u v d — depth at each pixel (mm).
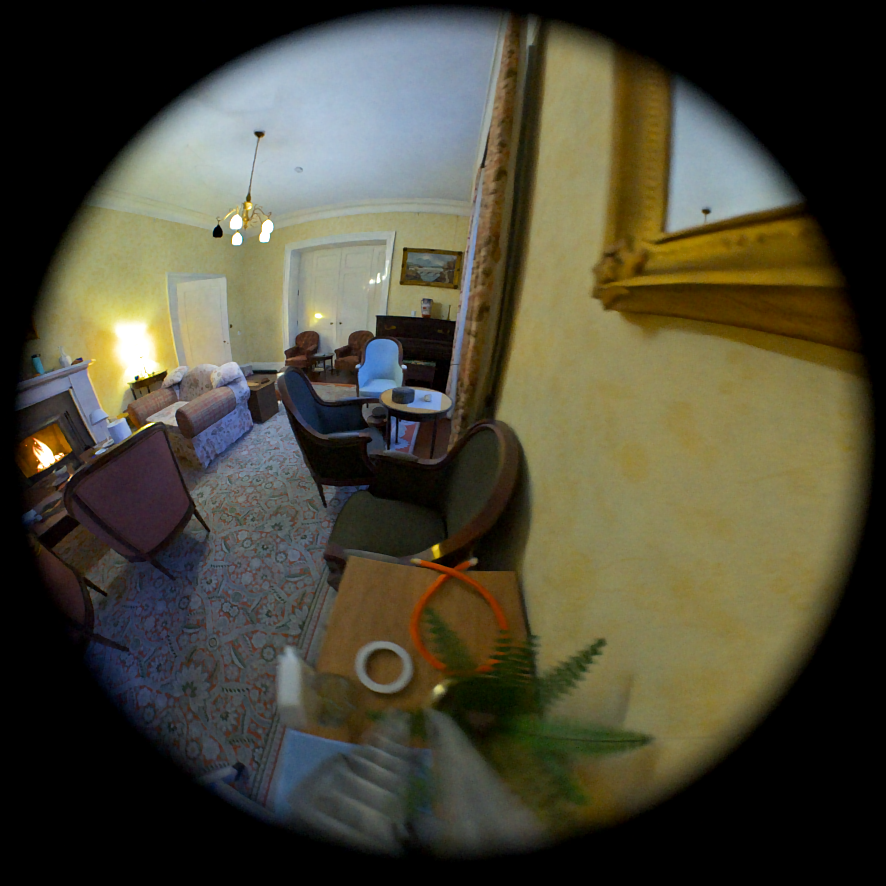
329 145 1092
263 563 953
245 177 1154
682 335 149
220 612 601
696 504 127
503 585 456
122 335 1092
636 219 146
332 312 4105
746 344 78
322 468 1239
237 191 1352
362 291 3920
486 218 658
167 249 1272
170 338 1960
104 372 941
